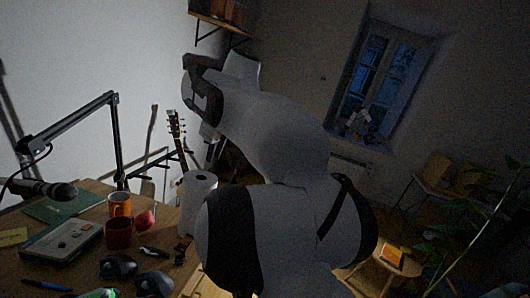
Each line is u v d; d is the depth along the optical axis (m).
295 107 0.285
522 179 3.011
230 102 0.350
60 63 0.887
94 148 1.160
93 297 0.629
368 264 2.325
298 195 0.248
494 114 2.746
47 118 0.907
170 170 1.954
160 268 0.846
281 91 2.973
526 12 2.329
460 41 2.501
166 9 1.315
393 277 1.654
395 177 3.239
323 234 0.239
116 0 1.017
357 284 2.054
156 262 0.862
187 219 0.943
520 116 2.717
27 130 0.856
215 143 0.721
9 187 0.586
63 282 0.714
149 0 1.184
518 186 3.056
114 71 1.125
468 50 2.524
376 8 2.582
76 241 0.790
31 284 0.680
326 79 2.824
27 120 0.845
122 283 0.762
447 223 3.423
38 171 0.940
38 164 0.932
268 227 0.218
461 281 1.845
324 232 0.239
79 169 1.118
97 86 1.065
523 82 2.575
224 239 0.203
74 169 1.092
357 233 0.263
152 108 1.478
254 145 0.274
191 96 0.452
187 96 0.476
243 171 3.050
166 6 1.307
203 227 0.217
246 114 0.311
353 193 0.284
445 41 2.664
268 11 2.631
